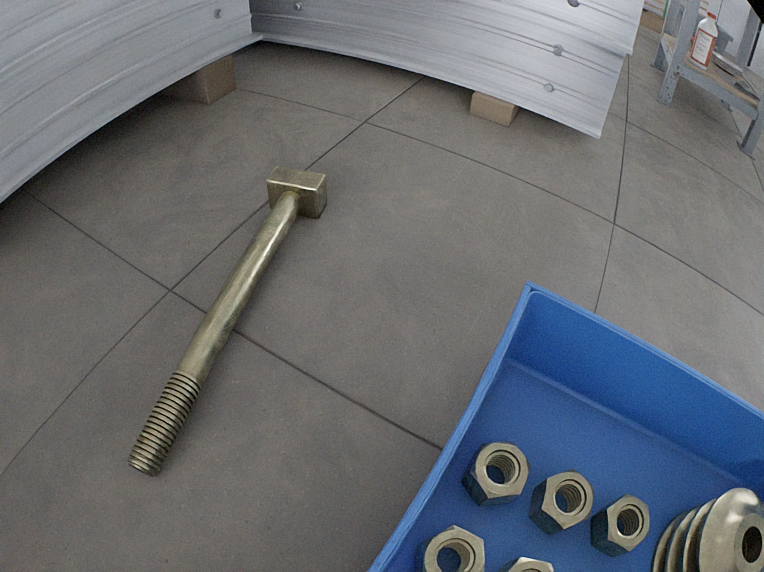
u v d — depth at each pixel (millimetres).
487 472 419
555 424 446
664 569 313
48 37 535
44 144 641
